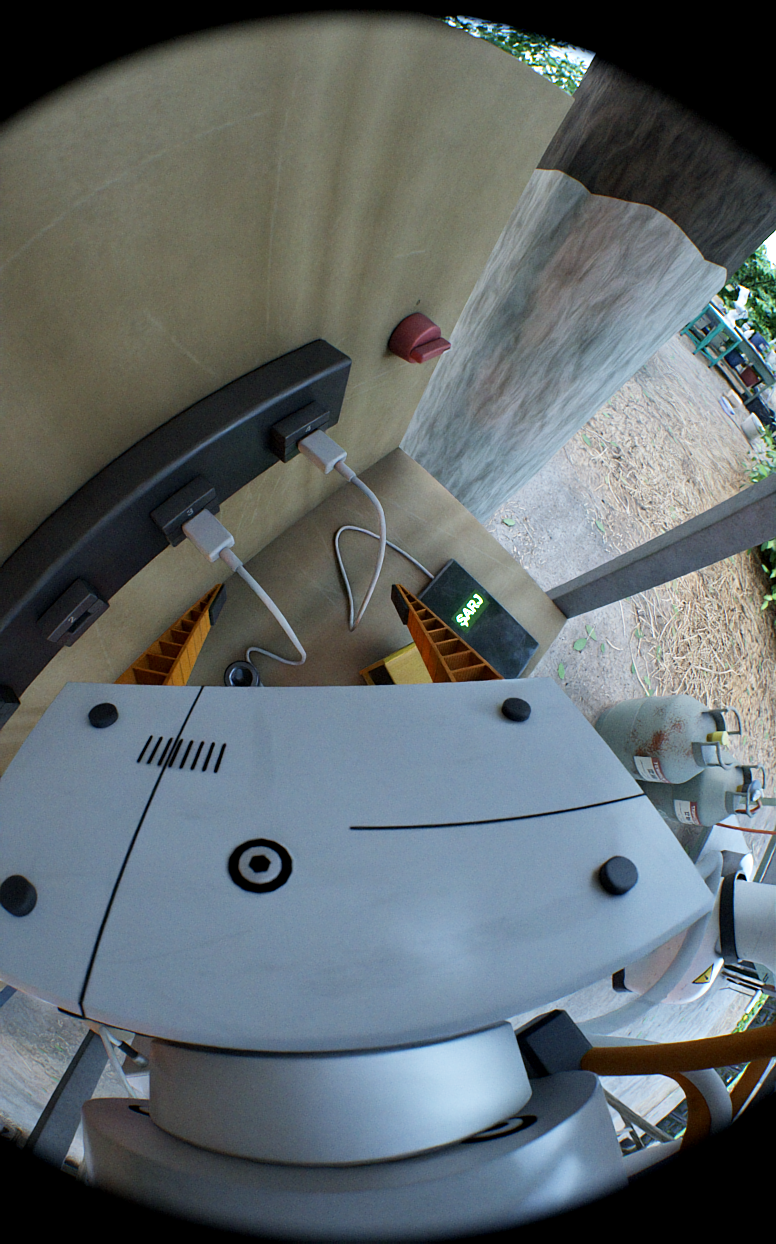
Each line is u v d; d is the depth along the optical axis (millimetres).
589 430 1618
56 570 132
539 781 56
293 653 386
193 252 83
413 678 297
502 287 379
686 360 2486
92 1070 151
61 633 147
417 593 423
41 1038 526
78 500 138
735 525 202
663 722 916
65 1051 540
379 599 414
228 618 381
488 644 416
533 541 1369
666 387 2071
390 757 61
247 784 54
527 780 56
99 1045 203
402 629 412
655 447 1758
